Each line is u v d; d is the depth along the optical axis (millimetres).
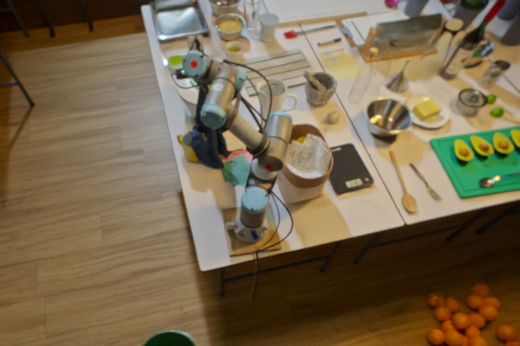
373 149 1541
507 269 2083
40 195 2306
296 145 1368
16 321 1942
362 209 1406
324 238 1348
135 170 2397
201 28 1905
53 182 2352
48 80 2784
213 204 1415
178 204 2278
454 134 1580
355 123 1607
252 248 1312
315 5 1971
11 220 2223
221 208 1407
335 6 1967
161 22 1931
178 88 1485
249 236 1287
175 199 2295
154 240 2162
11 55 2912
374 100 1564
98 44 2978
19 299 1997
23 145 2492
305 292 2017
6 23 2967
